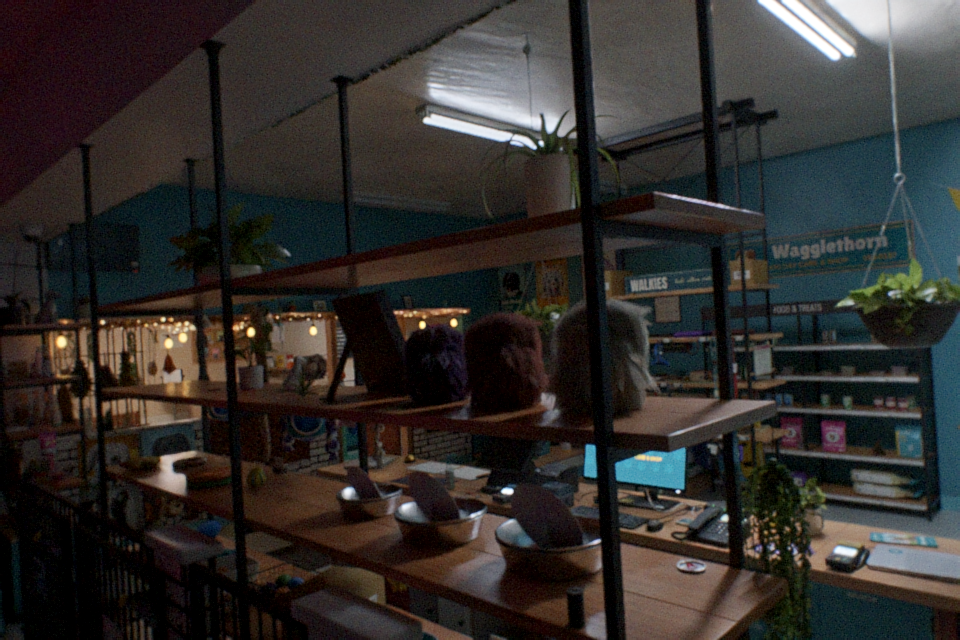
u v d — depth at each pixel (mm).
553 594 1332
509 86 4298
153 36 2318
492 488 3534
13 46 3334
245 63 2203
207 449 3305
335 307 2062
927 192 5818
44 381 4573
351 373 11069
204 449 3303
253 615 2255
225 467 2633
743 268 4902
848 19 3588
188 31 2114
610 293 5800
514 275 9208
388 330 1858
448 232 9021
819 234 6438
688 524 2799
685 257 7430
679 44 3788
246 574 2038
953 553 2338
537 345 1577
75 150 3053
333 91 2500
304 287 2227
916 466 5950
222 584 1845
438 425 1401
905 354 5978
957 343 5706
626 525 2832
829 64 4239
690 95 4682
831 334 6257
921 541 2452
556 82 4275
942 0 3426
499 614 1295
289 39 2045
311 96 2541
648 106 4872
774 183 6725
